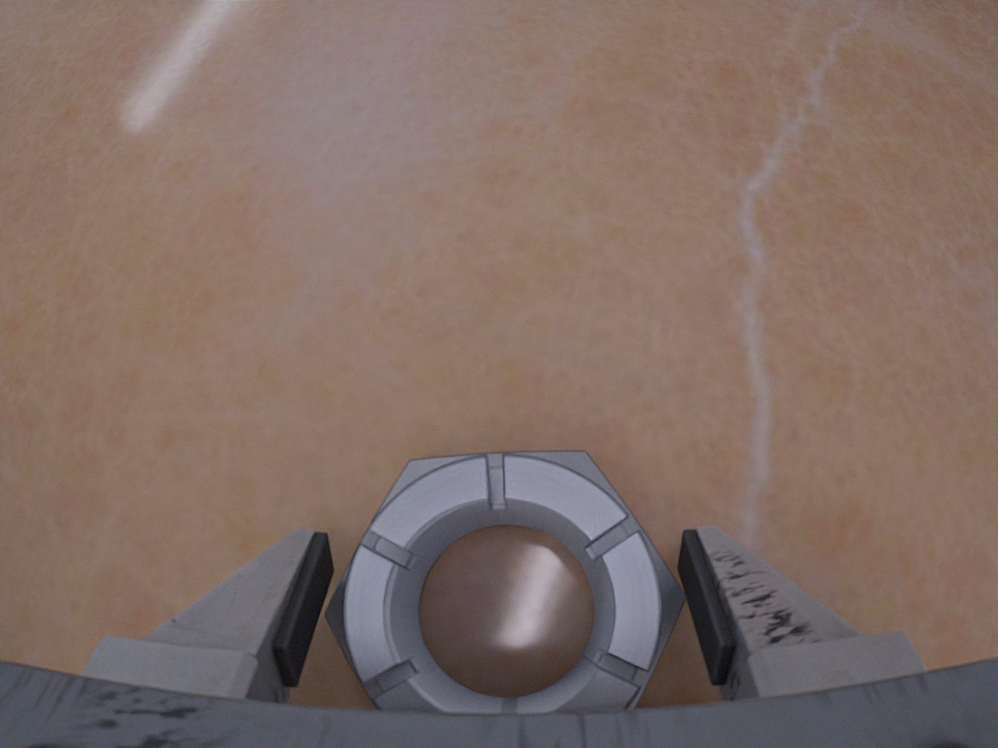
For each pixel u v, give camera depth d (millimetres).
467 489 89
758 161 136
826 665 67
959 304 125
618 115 141
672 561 111
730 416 119
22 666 51
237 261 133
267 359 125
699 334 124
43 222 139
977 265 127
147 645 71
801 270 128
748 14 152
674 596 94
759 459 116
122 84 153
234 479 118
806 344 123
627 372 122
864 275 127
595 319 126
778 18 152
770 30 150
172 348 127
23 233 139
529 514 99
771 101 142
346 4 156
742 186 134
